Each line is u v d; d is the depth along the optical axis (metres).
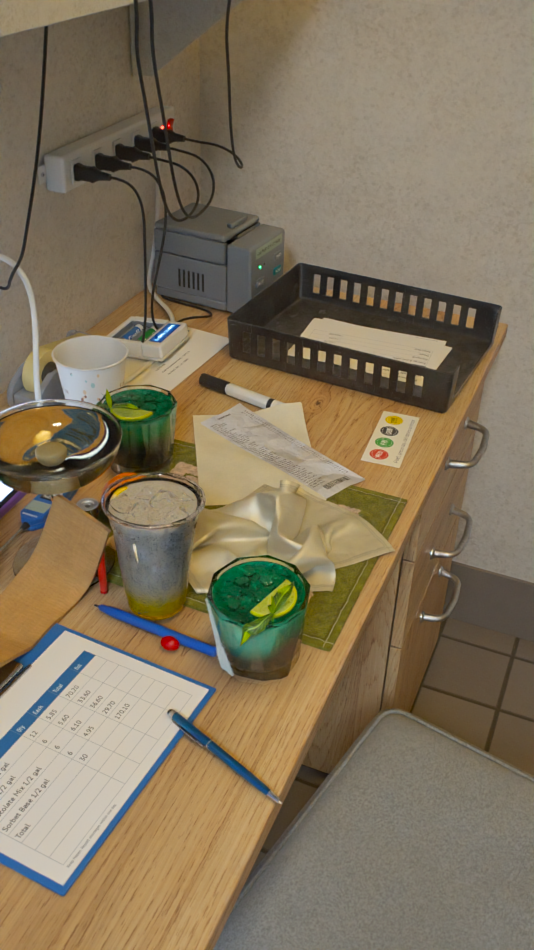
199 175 1.708
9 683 0.847
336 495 1.104
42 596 0.935
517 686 1.861
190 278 1.520
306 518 1.063
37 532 1.036
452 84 1.467
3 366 1.292
